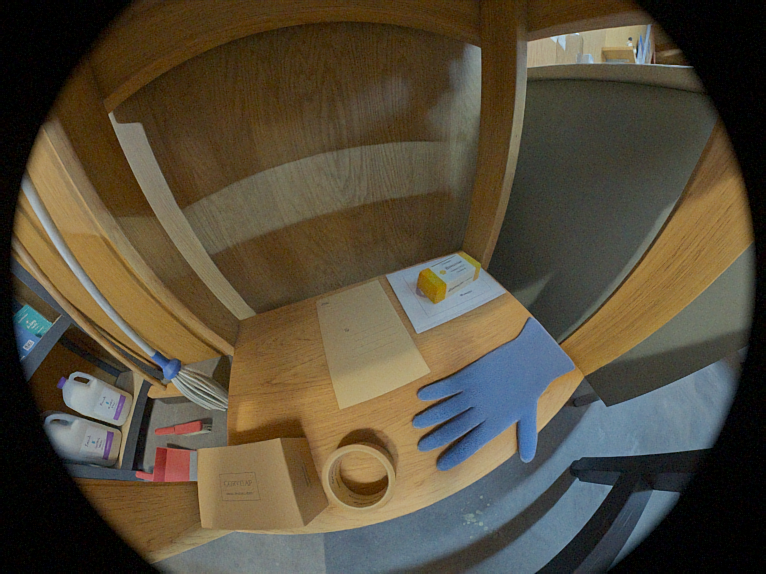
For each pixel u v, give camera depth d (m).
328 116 0.247
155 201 0.181
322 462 0.169
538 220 0.348
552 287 0.355
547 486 0.155
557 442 0.230
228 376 0.471
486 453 0.156
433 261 0.473
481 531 0.126
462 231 0.563
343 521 0.102
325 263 0.459
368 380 0.264
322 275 0.480
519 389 0.207
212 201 0.252
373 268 0.530
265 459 0.121
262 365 0.292
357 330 0.339
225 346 0.307
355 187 0.361
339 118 0.256
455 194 0.458
